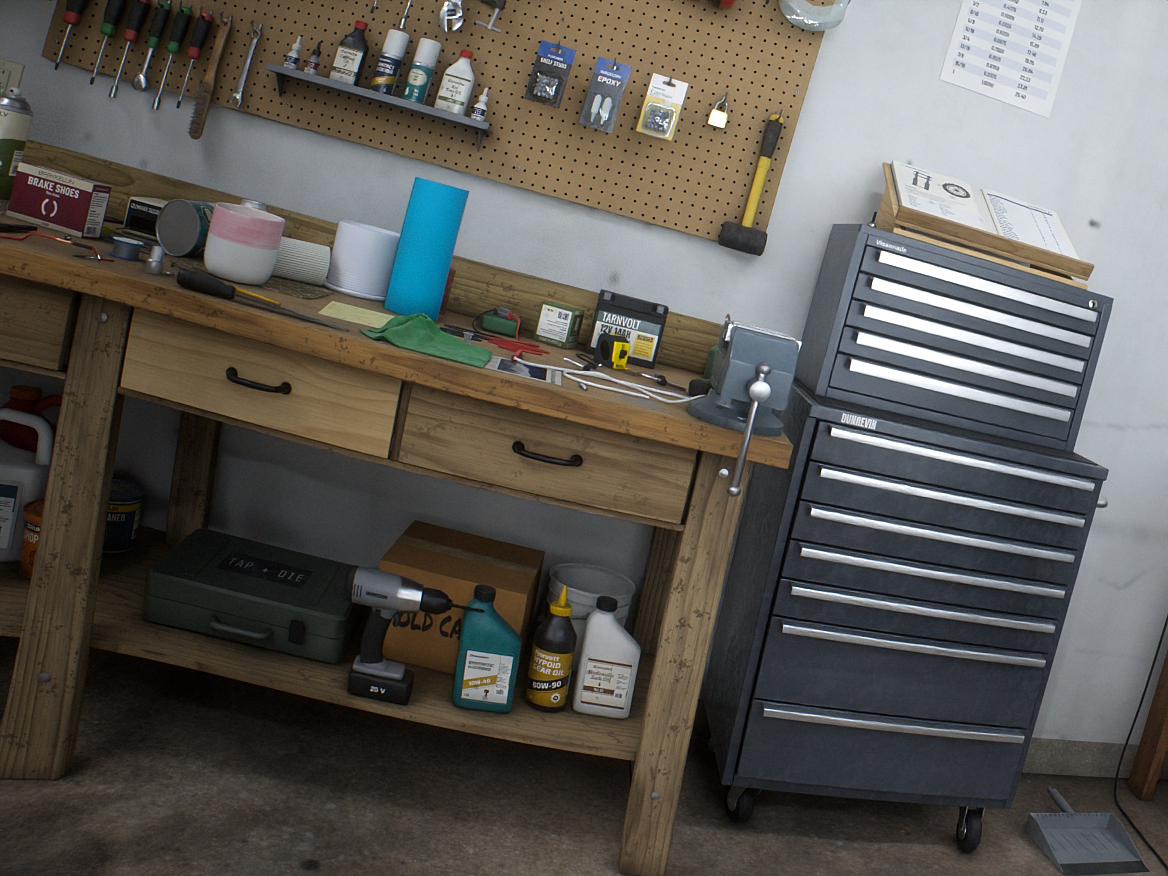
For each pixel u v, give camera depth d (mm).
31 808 1208
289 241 1689
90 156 1656
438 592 1611
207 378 1337
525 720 1700
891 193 2218
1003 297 2217
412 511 2051
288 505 1926
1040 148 2584
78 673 1279
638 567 2278
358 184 1940
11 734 1241
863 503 1997
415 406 1492
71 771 1299
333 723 1783
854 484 1986
